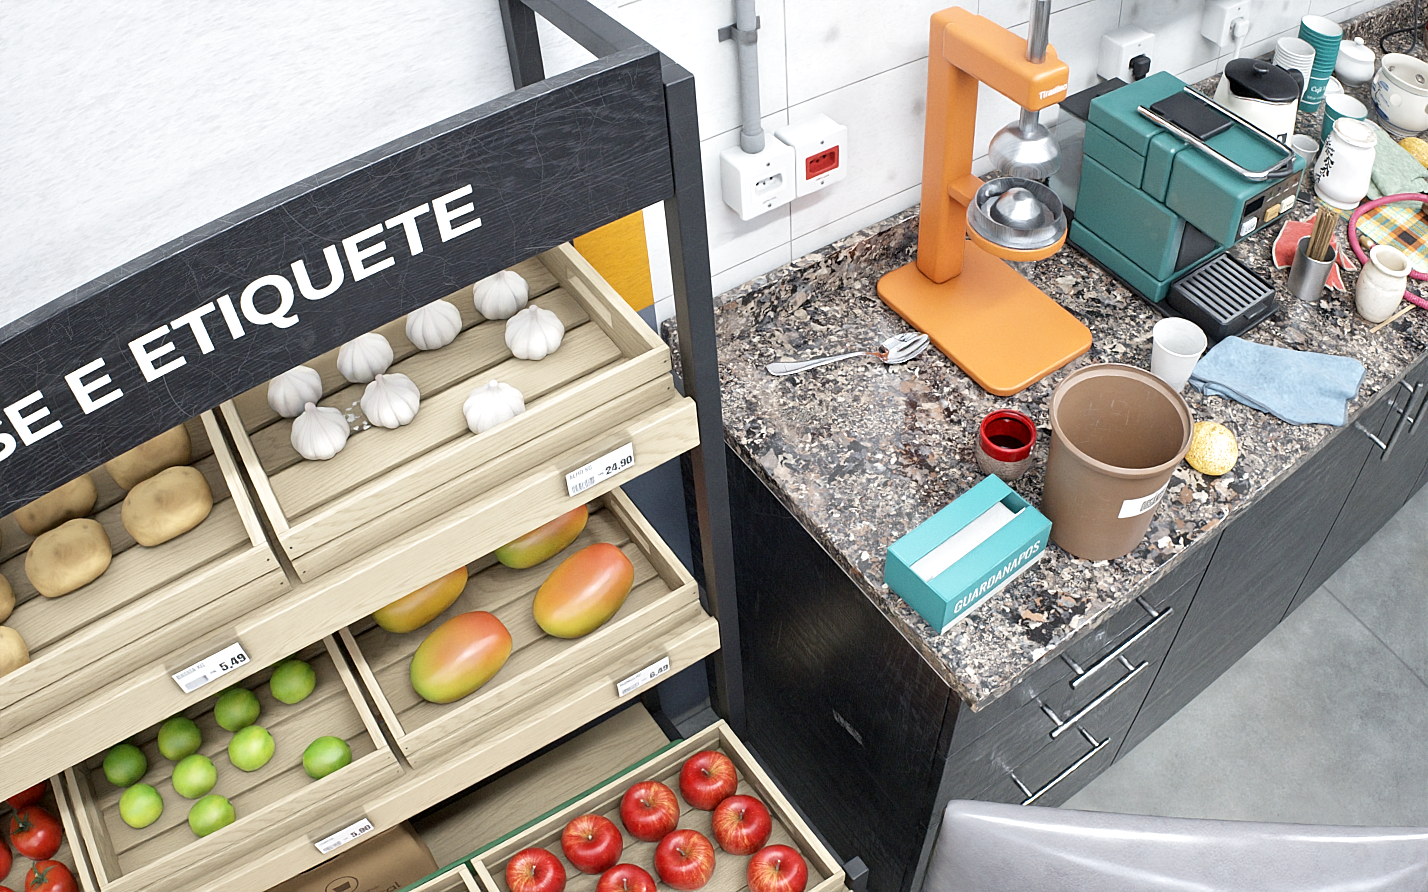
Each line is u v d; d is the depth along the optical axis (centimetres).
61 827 114.3
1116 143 139.4
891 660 128.2
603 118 79.6
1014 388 137.9
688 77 81.3
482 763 123.2
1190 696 190.6
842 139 133.4
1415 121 169.9
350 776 115.8
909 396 140.7
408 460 103.5
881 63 135.2
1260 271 152.7
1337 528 183.2
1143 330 145.9
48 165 87.1
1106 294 151.0
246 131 96.9
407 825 166.1
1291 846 113.7
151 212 96.1
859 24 129.3
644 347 104.3
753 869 132.8
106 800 118.5
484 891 139.4
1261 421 133.8
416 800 120.9
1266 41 180.7
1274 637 212.1
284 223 70.6
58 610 93.4
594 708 128.5
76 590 94.9
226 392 75.9
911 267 153.8
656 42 116.0
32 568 91.8
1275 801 188.3
